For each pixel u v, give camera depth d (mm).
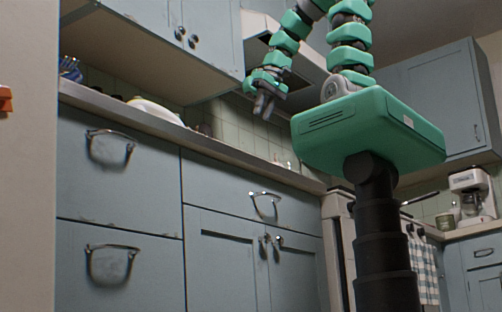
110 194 1253
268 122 2917
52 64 1019
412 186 3876
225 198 1587
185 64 2081
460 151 3424
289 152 3029
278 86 1875
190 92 2273
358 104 1341
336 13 1610
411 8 3442
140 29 1857
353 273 1977
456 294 3013
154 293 1299
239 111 2721
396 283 1376
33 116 964
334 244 1996
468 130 3435
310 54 2556
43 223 939
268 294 1662
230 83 2251
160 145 1415
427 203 3813
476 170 3063
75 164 1192
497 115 3704
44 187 954
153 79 2146
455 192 3139
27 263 901
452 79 3536
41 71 996
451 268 3049
